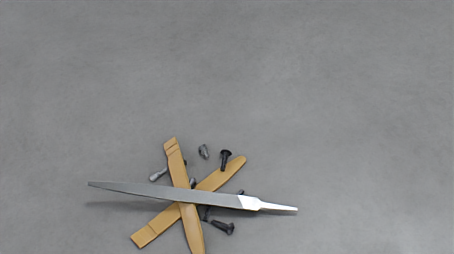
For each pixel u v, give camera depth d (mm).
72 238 634
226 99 709
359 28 751
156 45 753
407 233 619
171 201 649
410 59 725
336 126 684
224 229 631
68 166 676
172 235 630
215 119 697
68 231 638
